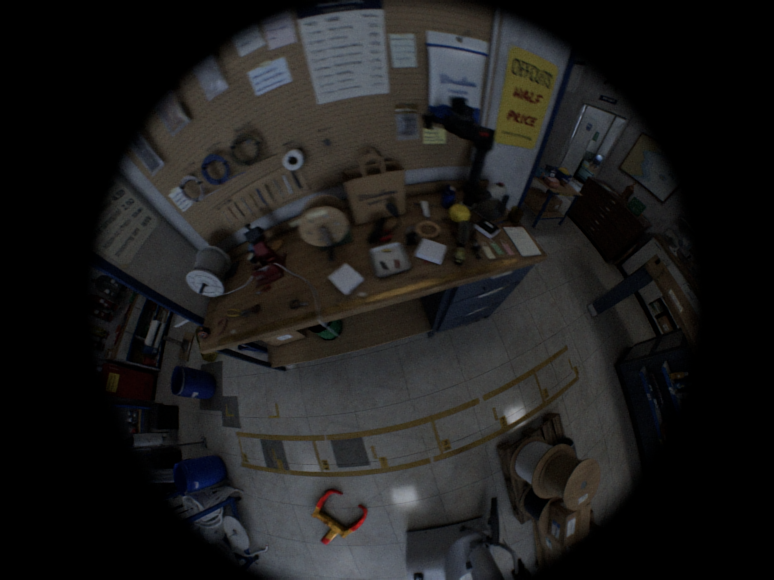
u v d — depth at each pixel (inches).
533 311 56.88
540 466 21.10
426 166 31.55
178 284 21.49
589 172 102.74
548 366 46.51
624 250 57.91
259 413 46.75
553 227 78.53
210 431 40.22
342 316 26.00
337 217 23.27
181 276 22.48
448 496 31.46
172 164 10.86
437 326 48.16
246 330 25.08
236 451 37.79
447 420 44.38
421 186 35.61
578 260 66.02
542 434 32.85
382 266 28.12
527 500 21.67
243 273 31.86
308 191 29.77
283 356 48.76
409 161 29.92
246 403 48.30
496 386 47.09
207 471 24.79
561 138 69.28
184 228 21.75
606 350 42.68
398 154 28.10
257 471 34.92
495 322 56.98
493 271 26.31
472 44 8.42
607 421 29.28
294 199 30.25
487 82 14.48
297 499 31.14
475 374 49.95
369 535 25.07
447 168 33.26
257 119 13.96
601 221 58.25
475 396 46.72
